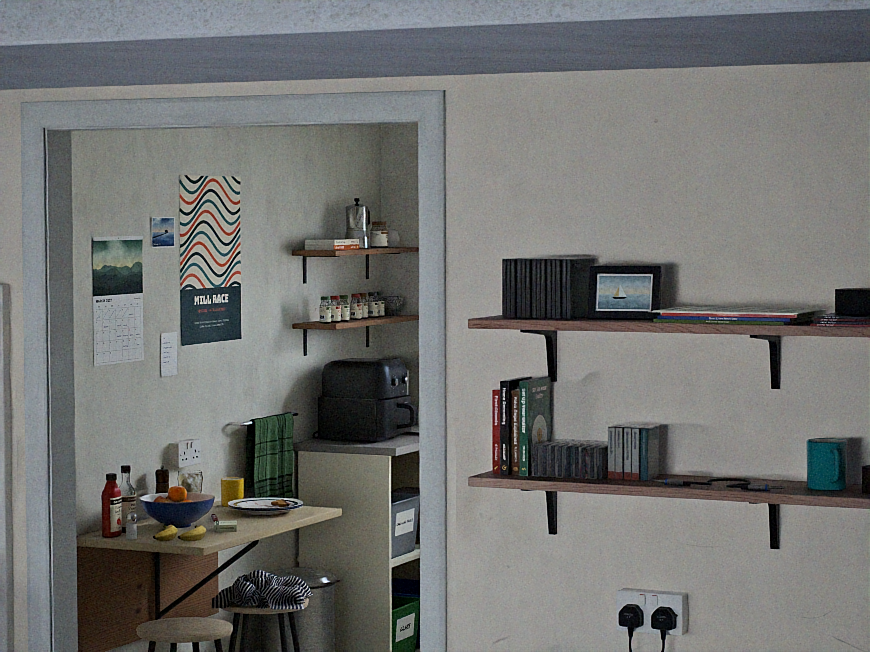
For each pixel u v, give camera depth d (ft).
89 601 22.525
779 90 14.152
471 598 15.287
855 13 8.953
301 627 25.266
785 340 14.219
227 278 25.142
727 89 14.301
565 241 14.846
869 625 14.075
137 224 23.356
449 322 15.251
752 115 14.238
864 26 9.602
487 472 14.739
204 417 24.735
